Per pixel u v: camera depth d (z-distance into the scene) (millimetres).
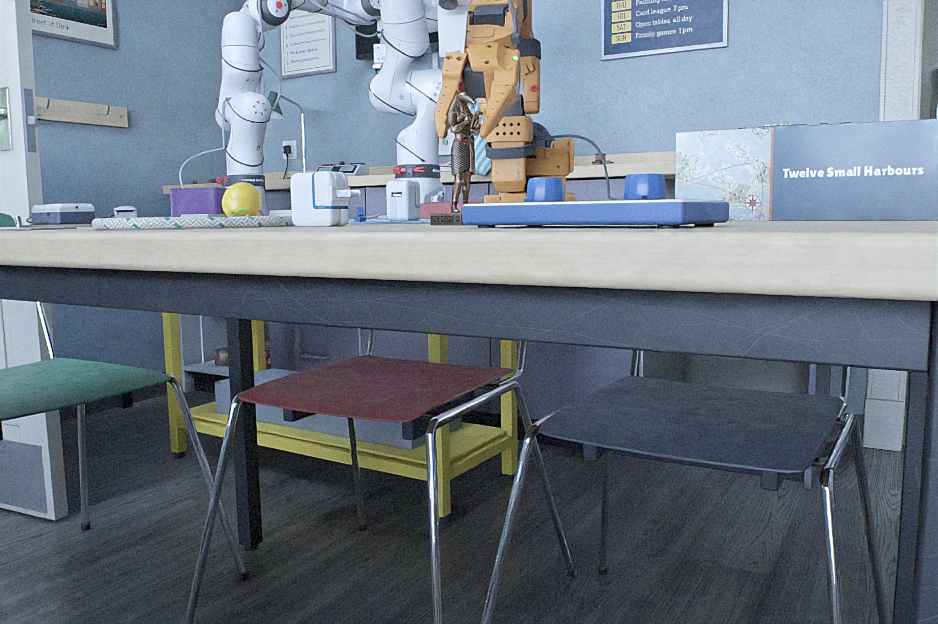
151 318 3195
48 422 1858
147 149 3138
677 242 348
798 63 2415
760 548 1702
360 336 1887
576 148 2822
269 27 2334
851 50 2335
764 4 2445
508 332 462
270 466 2315
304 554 1706
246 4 2329
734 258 336
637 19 2641
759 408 1177
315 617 1434
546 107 2864
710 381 2650
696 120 2594
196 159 3358
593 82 2762
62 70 2799
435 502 1154
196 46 3325
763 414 1140
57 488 1886
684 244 346
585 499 2017
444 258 412
